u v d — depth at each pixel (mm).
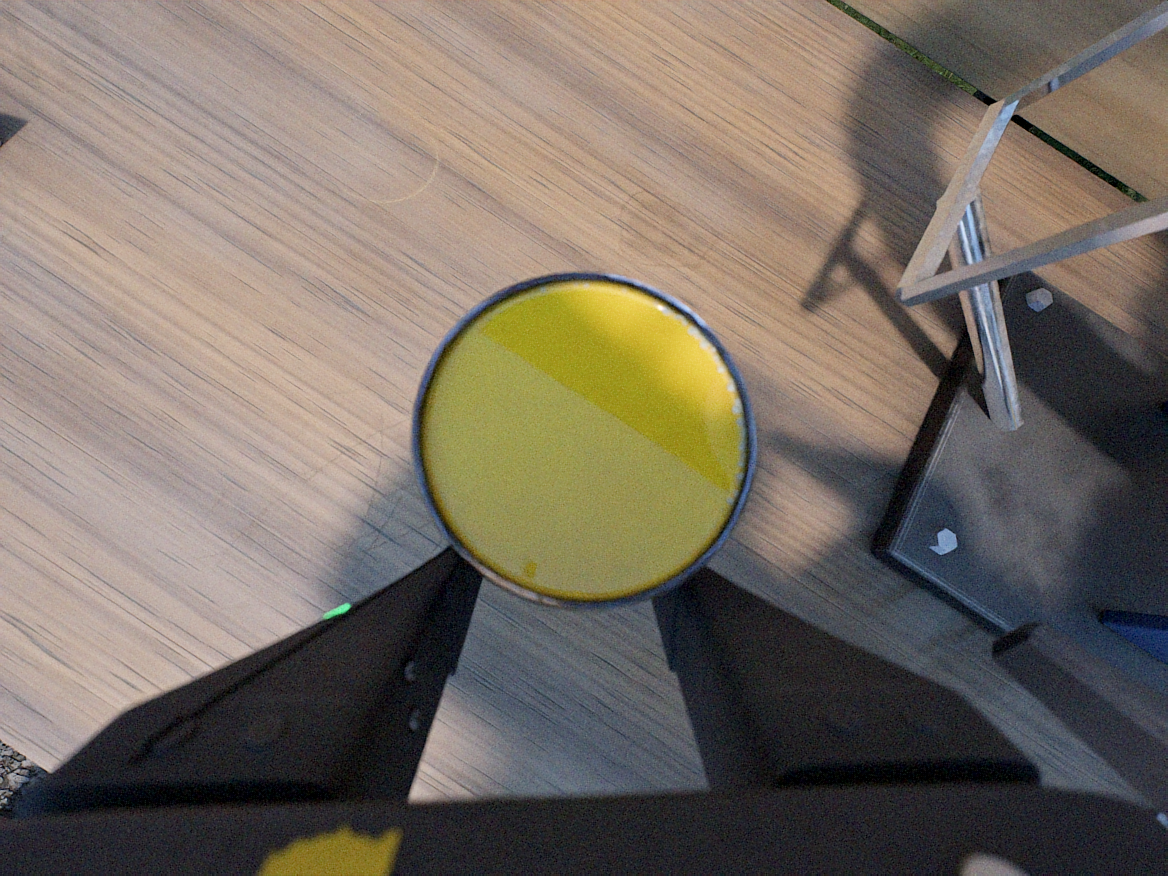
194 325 230
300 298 240
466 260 257
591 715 217
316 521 219
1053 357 272
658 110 295
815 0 334
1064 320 279
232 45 265
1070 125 324
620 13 307
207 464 218
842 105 316
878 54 331
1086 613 241
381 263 250
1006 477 252
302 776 54
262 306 237
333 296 243
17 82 244
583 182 277
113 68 253
